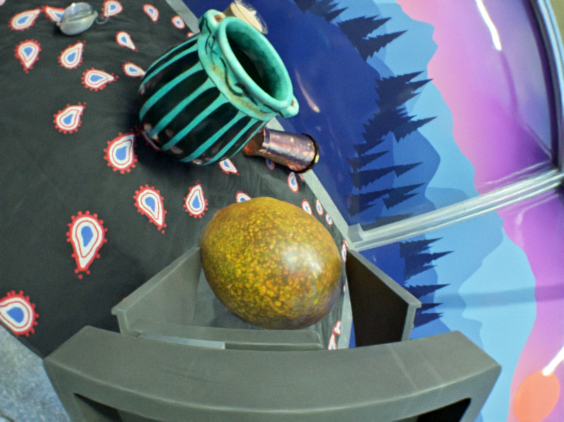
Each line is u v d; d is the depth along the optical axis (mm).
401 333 68
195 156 265
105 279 211
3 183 140
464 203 587
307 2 390
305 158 497
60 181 190
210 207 347
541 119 360
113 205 239
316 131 590
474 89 402
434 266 573
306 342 60
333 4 382
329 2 381
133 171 269
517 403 219
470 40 335
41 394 114
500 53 321
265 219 125
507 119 408
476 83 391
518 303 355
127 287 228
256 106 232
